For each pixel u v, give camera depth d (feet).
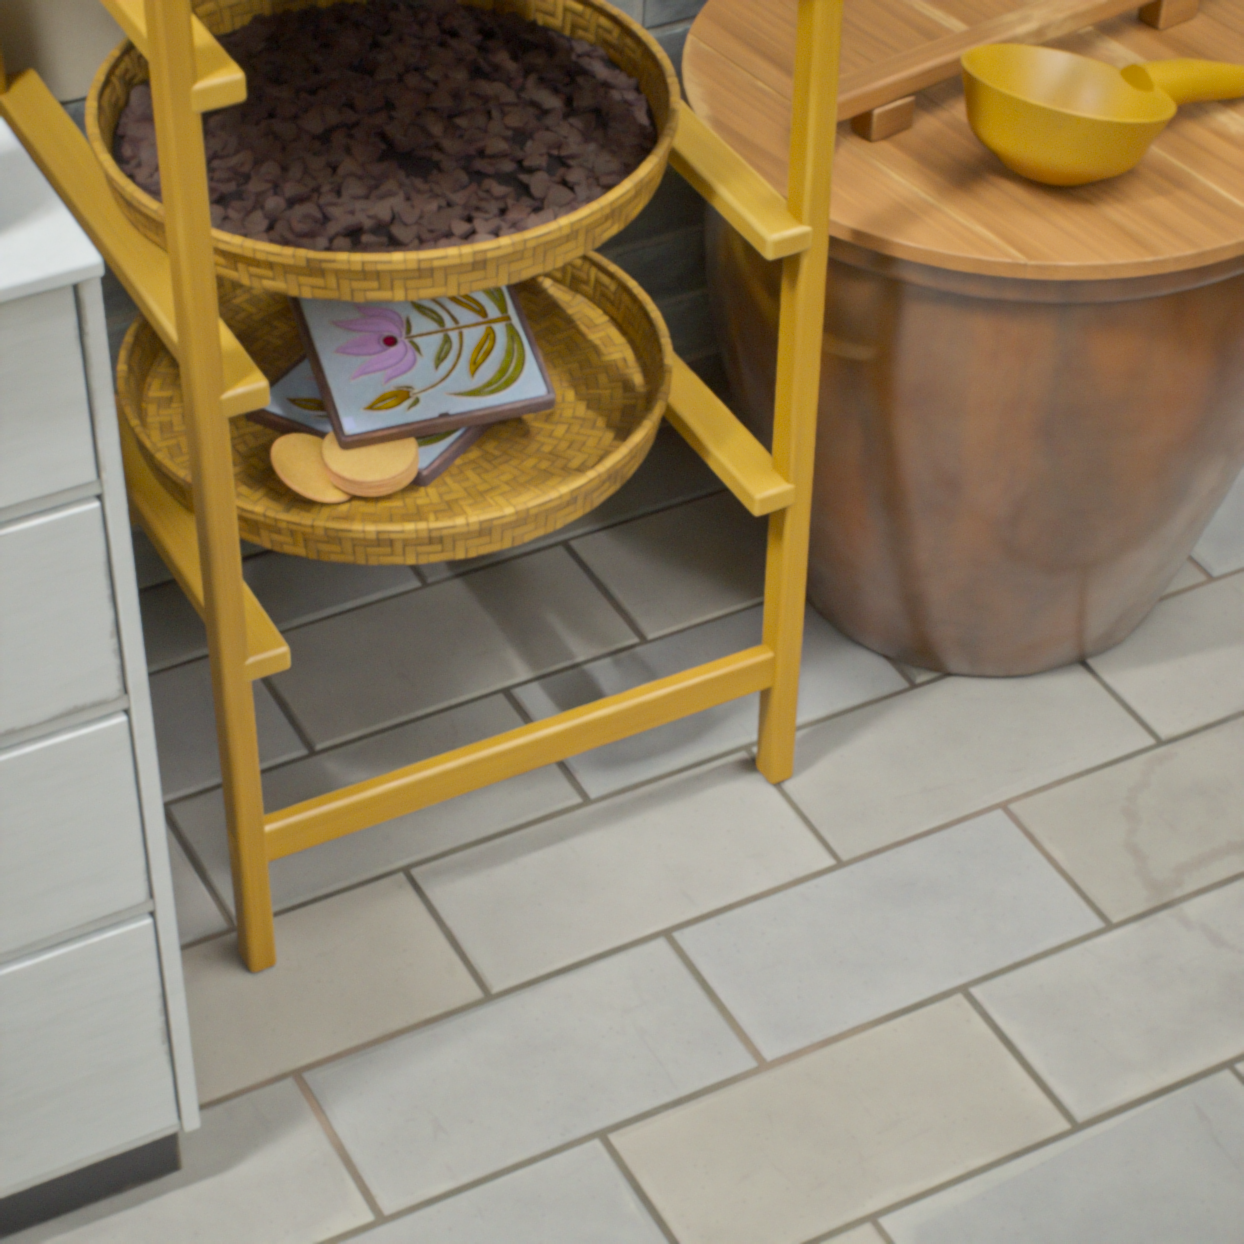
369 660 8.179
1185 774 7.870
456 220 6.581
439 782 7.228
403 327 7.238
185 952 7.348
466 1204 6.767
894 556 7.741
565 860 7.604
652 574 8.473
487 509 7.058
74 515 5.504
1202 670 8.183
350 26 7.262
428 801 7.249
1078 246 6.930
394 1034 7.169
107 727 5.845
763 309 7.459
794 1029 7.179
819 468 7.642
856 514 7.683
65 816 5.930
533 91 7.013
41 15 7.198
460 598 8.383
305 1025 7.170
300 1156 6.868
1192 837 7.690
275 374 7.460
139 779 5.977
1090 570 7.723
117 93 6.960
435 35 7.232
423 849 7.627
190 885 7.520
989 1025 7.211
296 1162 6.854
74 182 6.816
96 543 5.566
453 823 7.700
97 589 5.631
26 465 5.386
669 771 7.872
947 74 7.285
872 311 7.196
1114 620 8.033
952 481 7.428
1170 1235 6.723
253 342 7.563
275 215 6.625
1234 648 8.255
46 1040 6.275
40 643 5.642
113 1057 6.402
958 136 7.292
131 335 7.372
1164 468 7.468
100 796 5.943
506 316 7.285
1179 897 7.543
